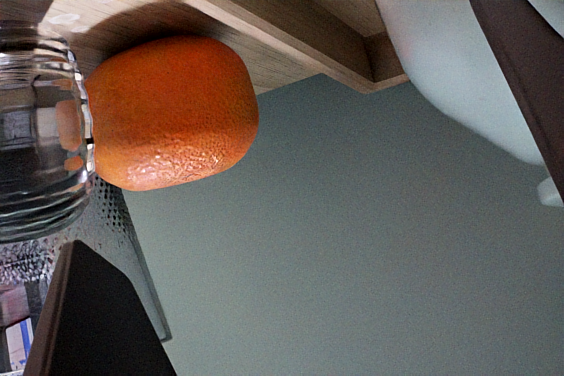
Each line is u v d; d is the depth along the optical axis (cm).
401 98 53.0
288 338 54.6
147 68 33.4
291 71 45.1
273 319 55.0
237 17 27.6
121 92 33.4
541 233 50.1
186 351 56.8
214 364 56.1
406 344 52.3
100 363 14.1
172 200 57.5
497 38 10.9
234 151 35.0
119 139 33.5
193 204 57.0
